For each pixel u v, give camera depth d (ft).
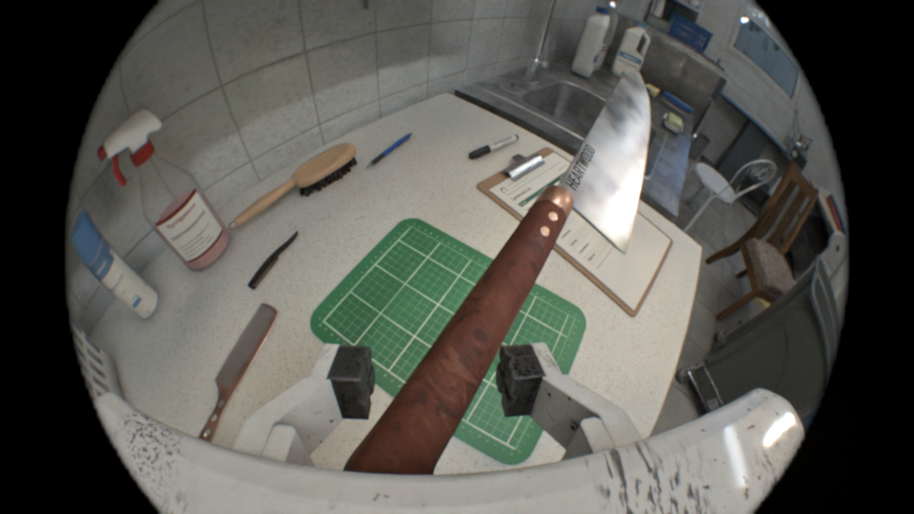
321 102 1.549
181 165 1.045
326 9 1.141
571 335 1.126
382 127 1.866
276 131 1.428
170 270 1.065
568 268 1.332
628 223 0.415
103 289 0.820
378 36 1.516
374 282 1.177
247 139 1.304
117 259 0.682
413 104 2.190
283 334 1.003
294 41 1.148
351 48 1.442
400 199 1.475
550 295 1.228
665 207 1.736
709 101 3.085
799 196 3.153
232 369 0.878
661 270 1.395
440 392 0.244
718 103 7.175
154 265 1.060
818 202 4.265
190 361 0.856
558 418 0.231
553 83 2.764
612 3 1.635
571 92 2.943
